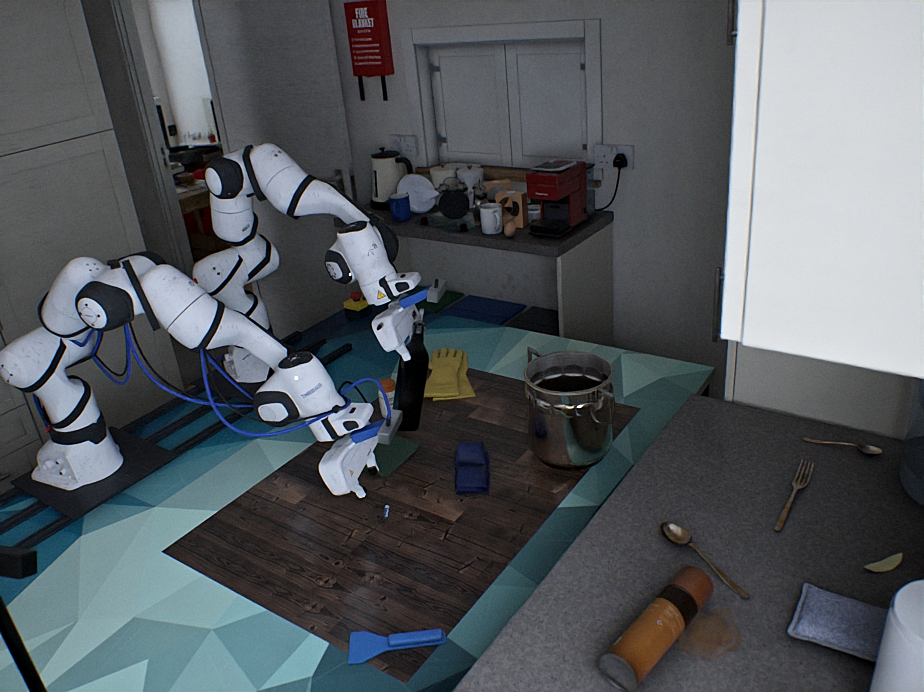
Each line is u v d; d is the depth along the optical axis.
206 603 1.464
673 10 2.488
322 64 3.227
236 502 1.751
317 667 1.301
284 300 4.039
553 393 1.651
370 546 1.573
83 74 2.573
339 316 2.689
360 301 2.653
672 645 1.053
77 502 1.759
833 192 0.585
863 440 1.442
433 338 2.456
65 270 1.557
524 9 2.787
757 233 0.632
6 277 2.499
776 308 0.649
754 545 1.216
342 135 3.326
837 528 1.231
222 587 1.501
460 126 3.248
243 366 2.221
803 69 0.562
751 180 0.620
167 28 9.673
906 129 0.538
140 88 4.353
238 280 2.104
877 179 0.563
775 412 1.559
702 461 1.432
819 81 0.559
